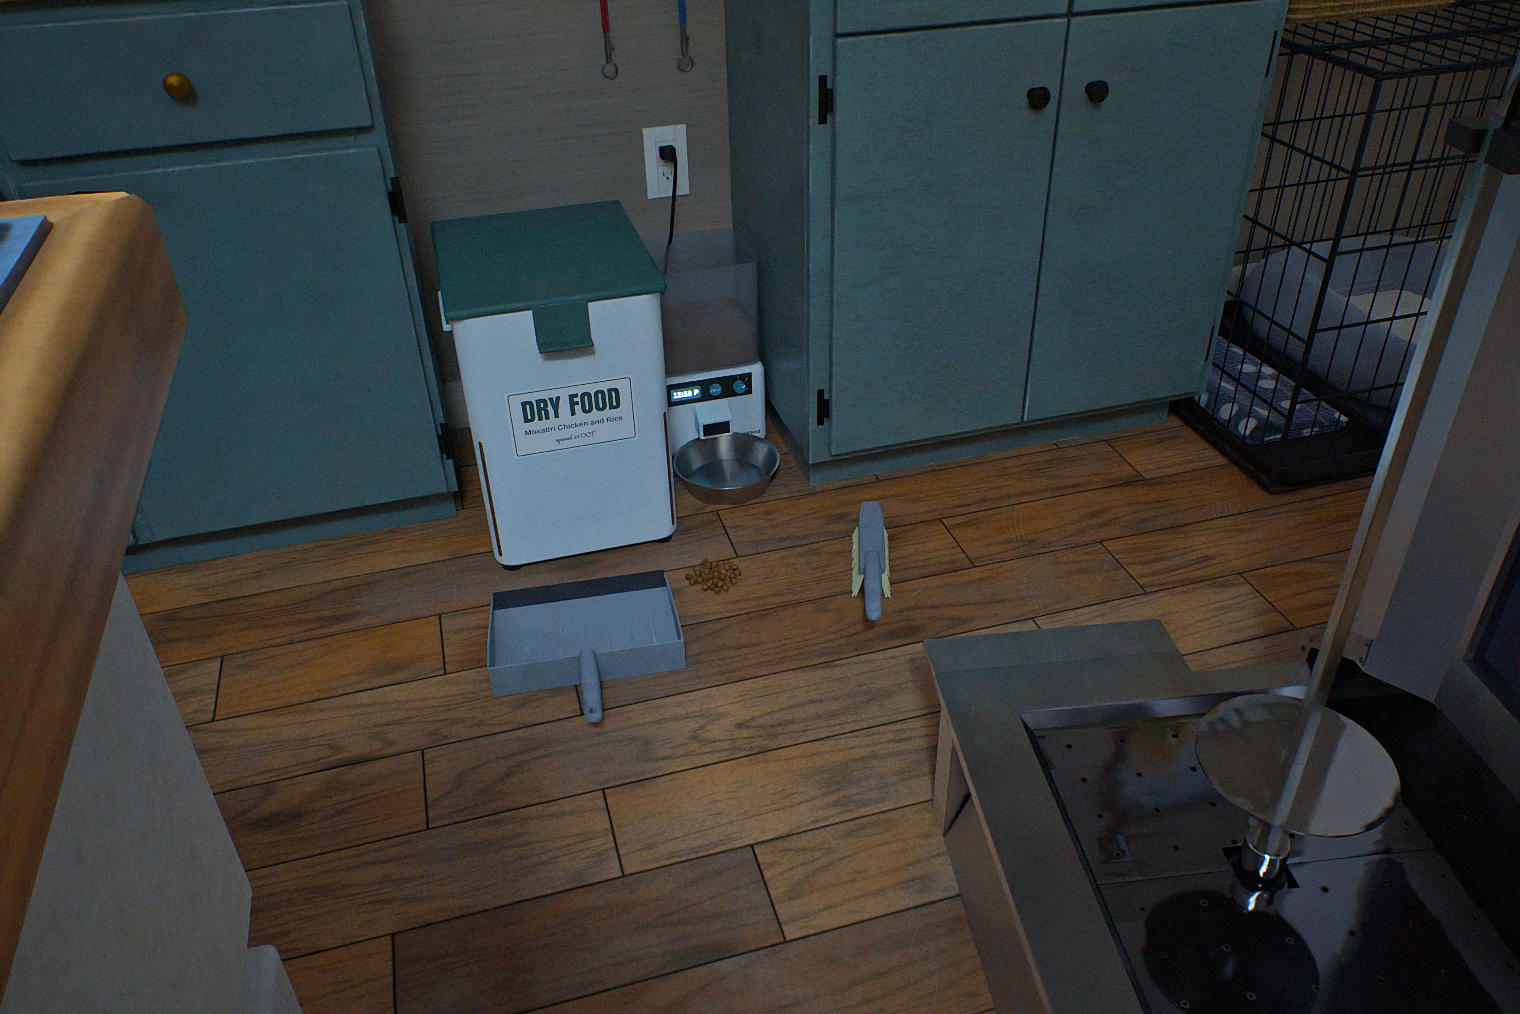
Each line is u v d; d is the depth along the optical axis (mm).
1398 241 2196
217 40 1320
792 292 1686
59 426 206
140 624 296
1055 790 1120
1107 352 1781
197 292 1460
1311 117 2199
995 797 1101
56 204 284
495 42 1727
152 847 275
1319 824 912
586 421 1579
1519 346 941
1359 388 1933
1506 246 922
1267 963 964
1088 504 1795
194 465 1579
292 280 1485
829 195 1536
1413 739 1168
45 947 210
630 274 1528
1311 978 952
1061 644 1279
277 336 1518
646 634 1557
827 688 1468
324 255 1480
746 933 1175
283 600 1641
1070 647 1275
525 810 1314
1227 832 1077
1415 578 1083
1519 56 893
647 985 1129
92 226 269
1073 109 1547
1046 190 1601
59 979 213
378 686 1489
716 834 1280
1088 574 1650
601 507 1660
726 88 1860
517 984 1133
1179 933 989
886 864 1242
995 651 1272
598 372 1545
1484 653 1084
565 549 1681
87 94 1312
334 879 1241
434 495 1772
